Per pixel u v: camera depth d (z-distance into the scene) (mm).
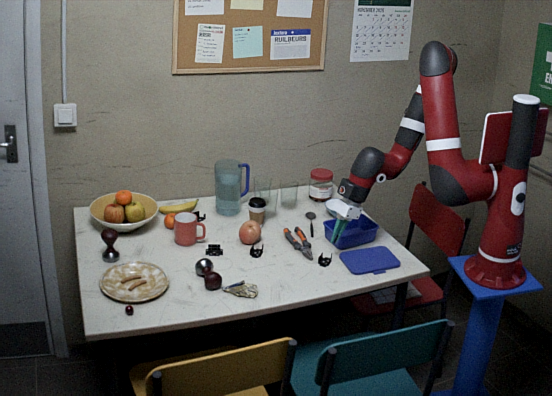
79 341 2006
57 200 1901
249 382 1273
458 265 1723
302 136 2322
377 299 1994
